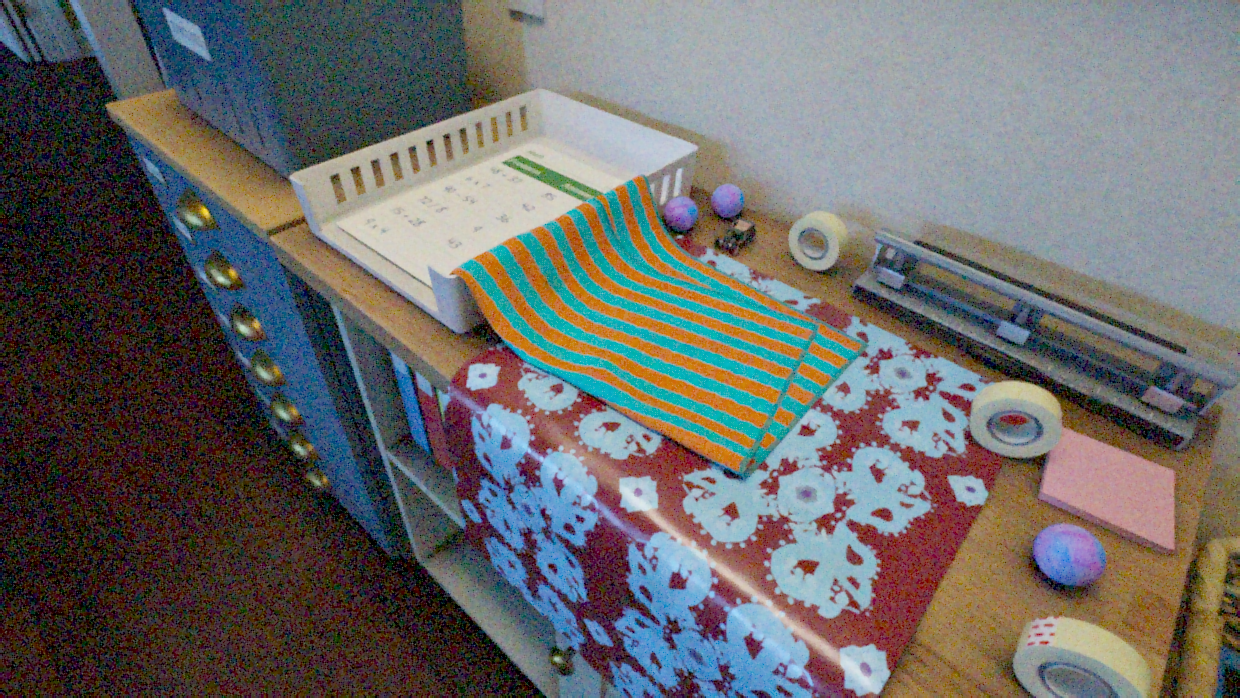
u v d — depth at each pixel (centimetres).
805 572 38.3
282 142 70.4
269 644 108.8
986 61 52.2
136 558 119.9
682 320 56.6
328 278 60.7
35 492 130.2
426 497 104.3
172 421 145.4
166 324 170.7
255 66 64.8
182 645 108.3
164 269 189.4
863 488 43.9
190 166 77.0
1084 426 49.1
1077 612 37.8
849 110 61.8
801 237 64.0
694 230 69.2
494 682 105.3
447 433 53.1
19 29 305.0
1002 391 44.4
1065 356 52.6
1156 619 37.6
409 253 62.7
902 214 63.2
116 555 120.3
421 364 53.6
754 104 68.3
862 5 56.5
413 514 103.8
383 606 114.4
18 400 148.8
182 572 118.1
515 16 86.1
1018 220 56.4
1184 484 45.2
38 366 157.4
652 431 46.9
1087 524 42.4
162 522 125.8
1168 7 43.6
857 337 56.2
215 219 81.4
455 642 110.0
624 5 73.5
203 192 79.0
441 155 74.7
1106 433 48.6
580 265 58.8
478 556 112.7
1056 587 38.9
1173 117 46.2
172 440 141.3
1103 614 37.7
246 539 123.6
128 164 238.8
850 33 58.3
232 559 120.4
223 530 124.9
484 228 66.7
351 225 66.3
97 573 117.5
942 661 35.4
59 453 137.7
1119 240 52.0
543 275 55.5
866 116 60.9
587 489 43.4
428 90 79.7
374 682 104.7
